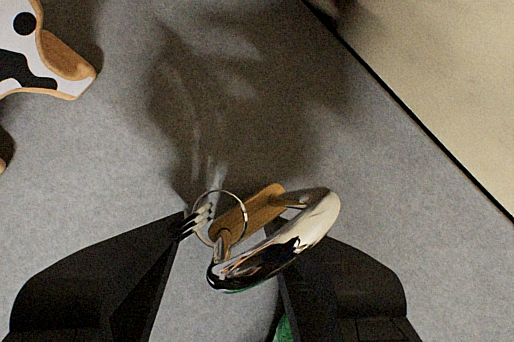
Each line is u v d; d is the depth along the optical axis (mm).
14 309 62
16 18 99
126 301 100
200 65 162
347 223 160
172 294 148
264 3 170
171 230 118
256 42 167
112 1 162
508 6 108
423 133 171
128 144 154
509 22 111
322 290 76
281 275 115
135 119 156
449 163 169
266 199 122
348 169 163
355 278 72
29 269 143
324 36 171
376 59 176
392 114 169
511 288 164
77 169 150
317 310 102
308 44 169
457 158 183
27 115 151
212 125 159
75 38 157
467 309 161
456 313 160
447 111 163
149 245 92
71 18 158
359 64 172
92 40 158
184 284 149
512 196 171
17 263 143
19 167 148
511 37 114
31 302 62
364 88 170
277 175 159
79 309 63
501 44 119
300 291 108
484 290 163
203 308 148
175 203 153
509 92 130
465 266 163
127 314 96
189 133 157
